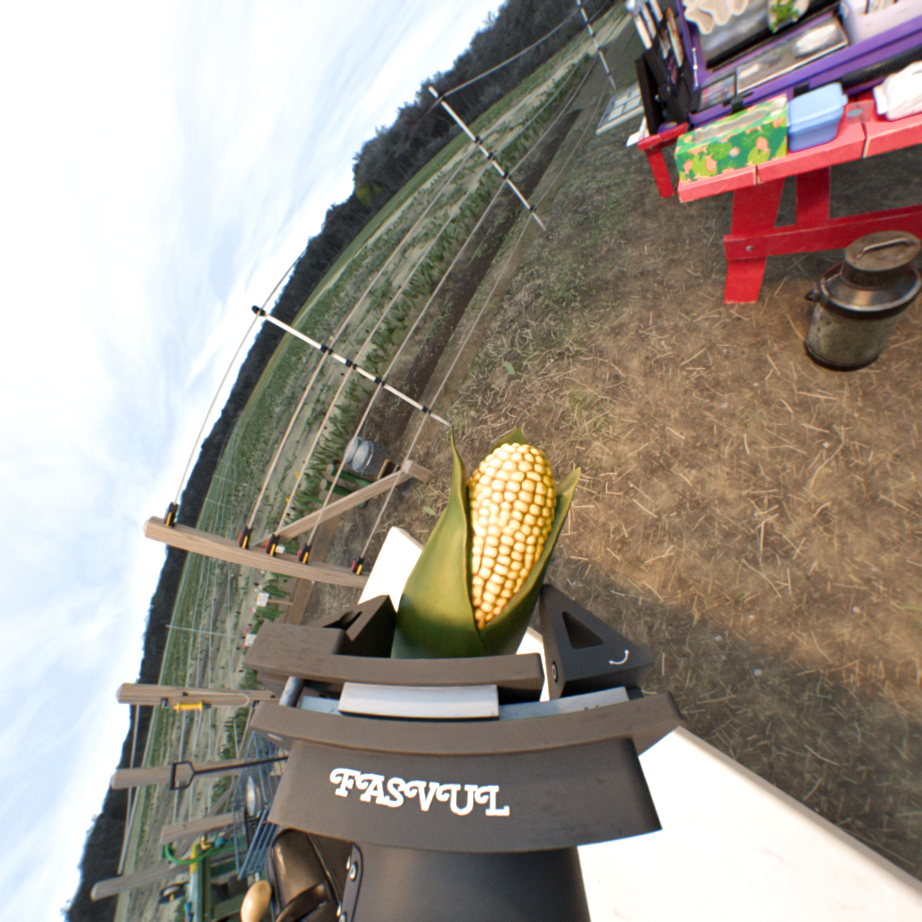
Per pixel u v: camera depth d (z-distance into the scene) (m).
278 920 0.181
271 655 0.069
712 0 0.274
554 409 1.481
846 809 0.281
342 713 0.059
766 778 0.413
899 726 0.281
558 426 1.428
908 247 0.296
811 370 0.654
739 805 0.160
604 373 1.328
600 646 0.085
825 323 0.530
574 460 1.300
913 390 0.423
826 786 0.325
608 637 0.088
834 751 0.345
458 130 38.262
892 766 0.262
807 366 0.665
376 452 2.361
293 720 0.052
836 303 0.463
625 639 0.085
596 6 15.956
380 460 2.377
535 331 1.783
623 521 1.045
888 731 0.292
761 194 0.514
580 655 0.084
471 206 3.688
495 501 0.108
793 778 0.375
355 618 0.105
